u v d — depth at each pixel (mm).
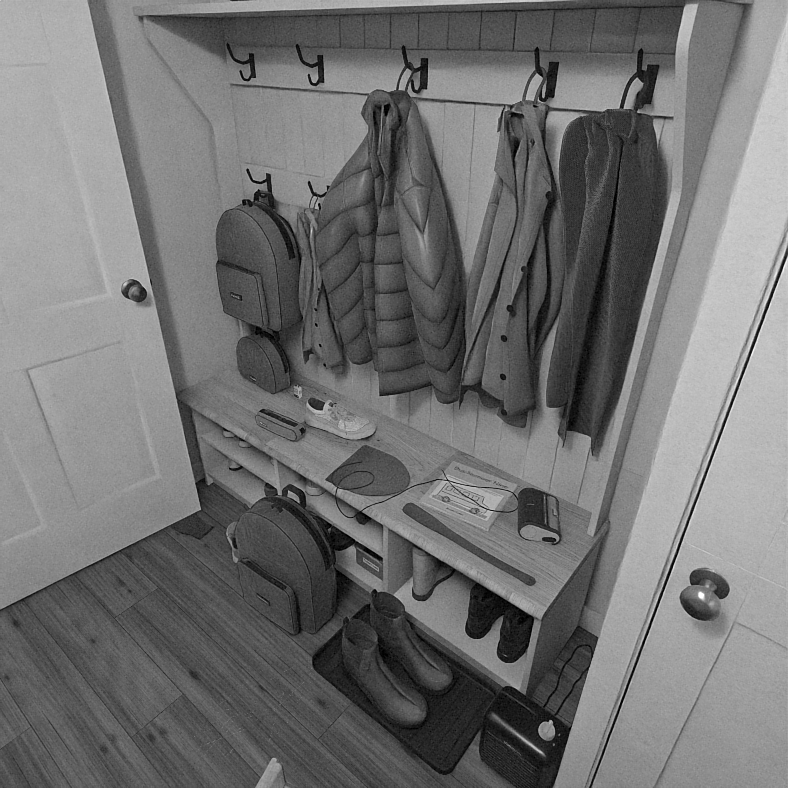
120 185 1639
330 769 1495
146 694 1664
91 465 1916
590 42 1175
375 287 1564
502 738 1385
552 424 1613
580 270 1235
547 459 1674
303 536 1675
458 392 1649
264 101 1836
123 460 1987
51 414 1767
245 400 2150
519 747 1358
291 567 1698
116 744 1547
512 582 1435
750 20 1010
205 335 2253
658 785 1071
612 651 979
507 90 1304
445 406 1857
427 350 1534
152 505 2136
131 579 2016
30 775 1481
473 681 1695
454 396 1646
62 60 1438
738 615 815
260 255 1881
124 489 2040
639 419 1450
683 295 1264
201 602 1935
